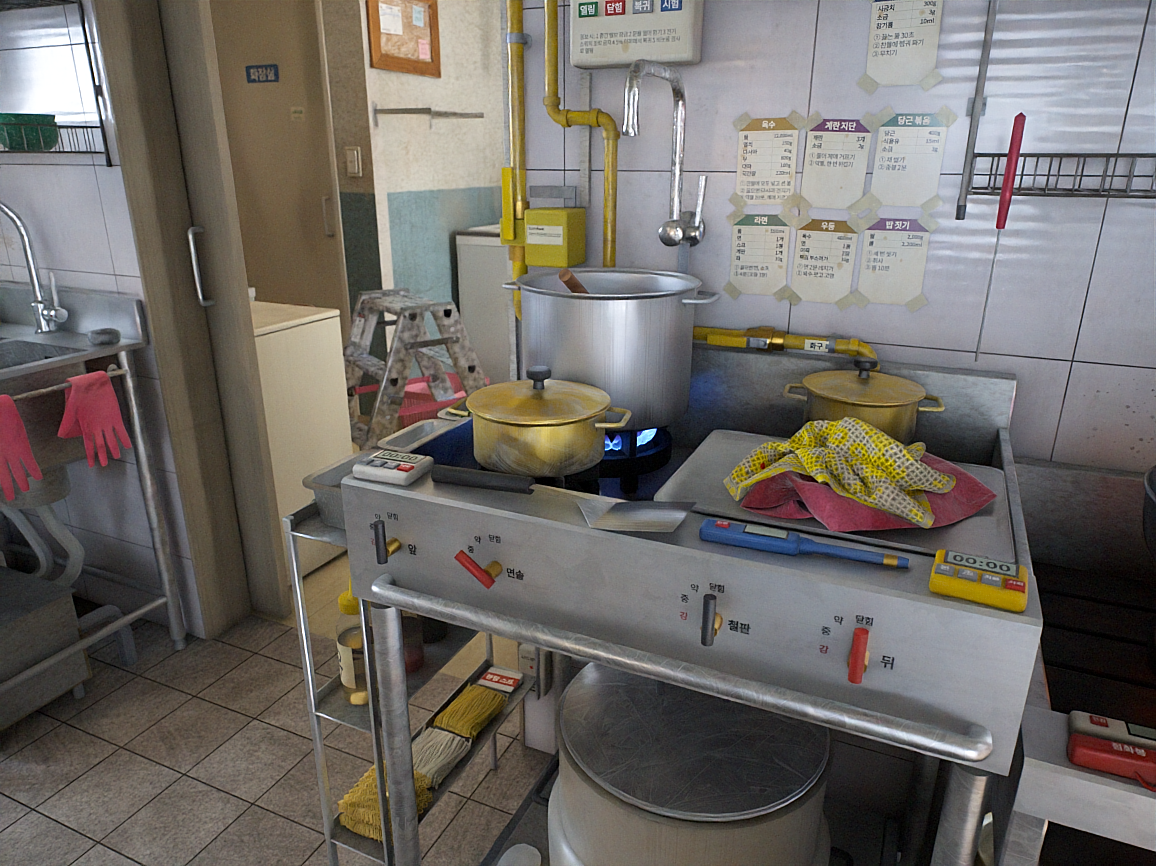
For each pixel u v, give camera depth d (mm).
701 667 800
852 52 1122
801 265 1237
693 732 1134
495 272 3928
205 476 2105
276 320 2301
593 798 1103
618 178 1318
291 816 1615
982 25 1050
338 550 2631
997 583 691
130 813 1620
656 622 832
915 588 721
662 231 1219
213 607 2193
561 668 1628
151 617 2282
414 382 3291
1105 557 1154
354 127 3386
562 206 1375
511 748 1802
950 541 817
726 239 1275
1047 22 1021
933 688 726
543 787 1369
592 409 972
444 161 3872
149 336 1920
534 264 1326
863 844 1383
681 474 978
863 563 765
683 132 1180
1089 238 1073
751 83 1189
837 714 738
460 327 2911
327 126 3434
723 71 1200
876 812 1450
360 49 3261
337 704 1164
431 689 2001
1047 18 1020
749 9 1160
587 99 1288
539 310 1104
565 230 1285
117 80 1737
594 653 834
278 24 3439
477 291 4005
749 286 1281
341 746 1807
